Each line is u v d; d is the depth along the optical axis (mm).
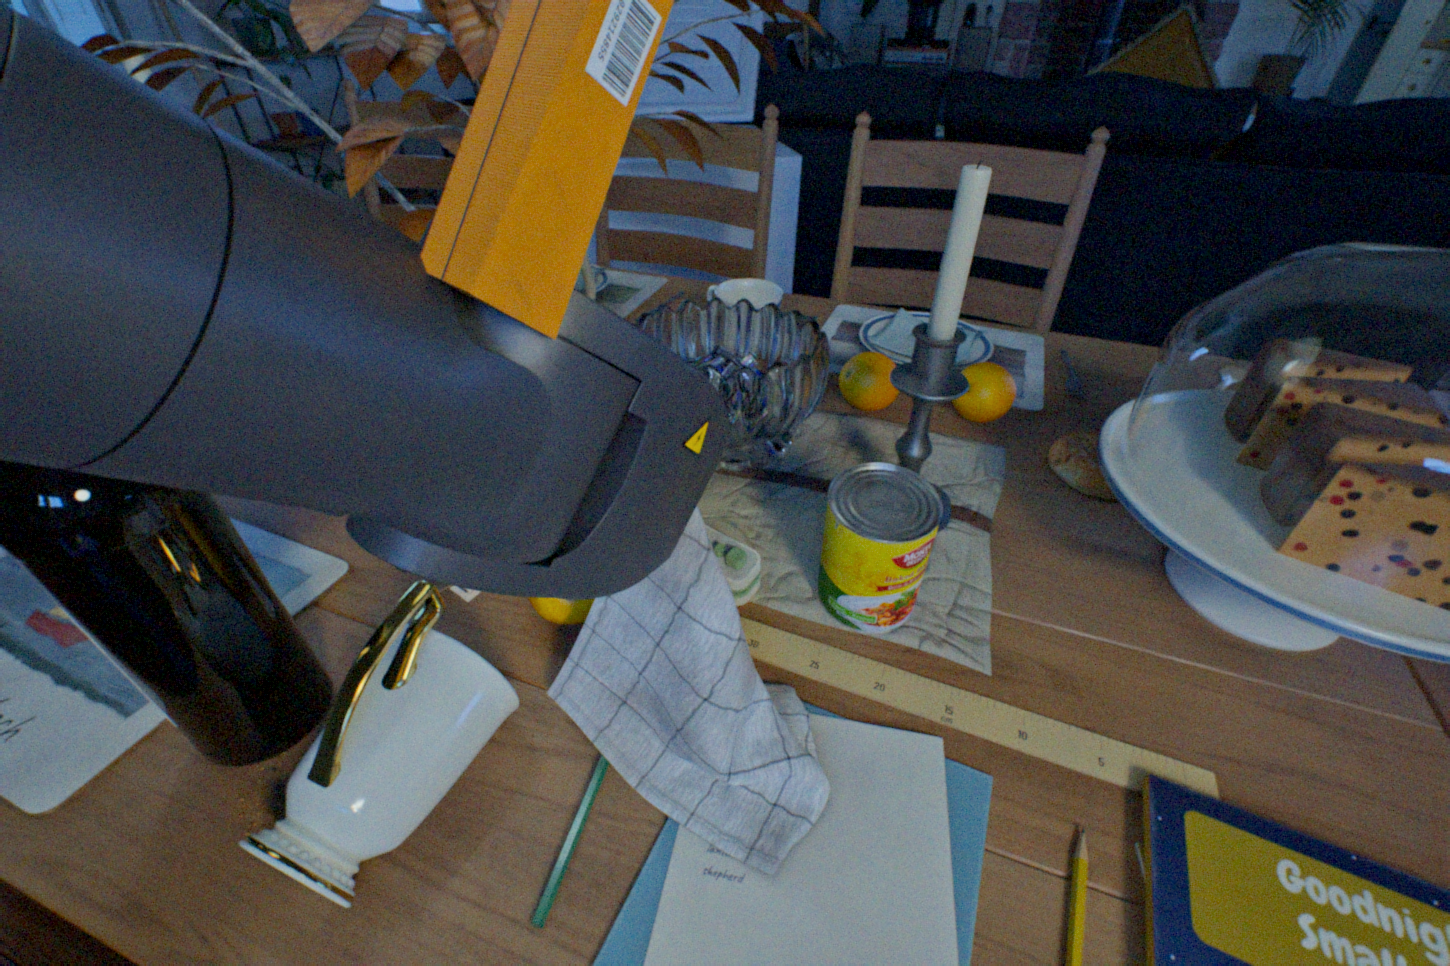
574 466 162
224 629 325
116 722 394
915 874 331
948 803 361
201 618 314
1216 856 331
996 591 497
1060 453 608
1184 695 424
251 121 2784
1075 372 790
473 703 347
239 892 325
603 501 190
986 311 1158
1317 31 3909
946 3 4810
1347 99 6008
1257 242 1961
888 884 327
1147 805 355
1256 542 401
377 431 120
